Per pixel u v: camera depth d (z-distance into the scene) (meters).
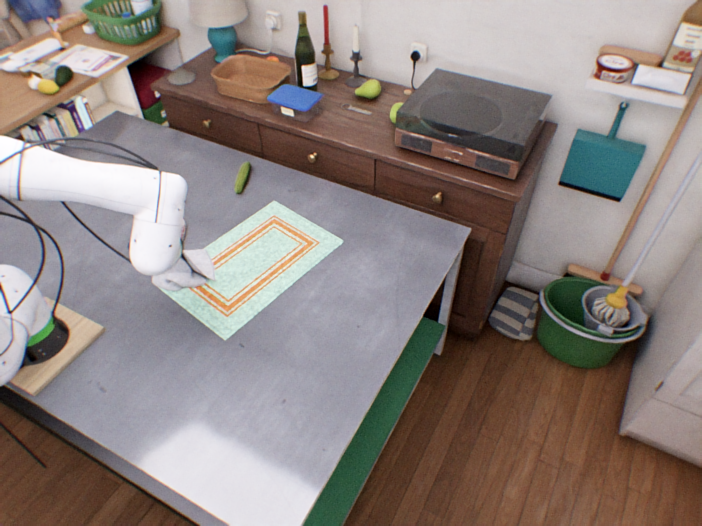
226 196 1.892
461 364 2.242
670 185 1.894
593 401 2.119
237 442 1.263
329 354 1.430
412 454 1.977
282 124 1.944
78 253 1.703
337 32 2.142
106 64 2.285
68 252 1.707
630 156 1.797
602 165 1.870
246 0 2.253
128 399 1.344
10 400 1.349
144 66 2.706
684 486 1.888
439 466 1.945
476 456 1.969
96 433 1.282
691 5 1.492
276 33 2.289
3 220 1.816
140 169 1.166
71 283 1.615
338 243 1.717
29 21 3.069
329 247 1.704
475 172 1.733
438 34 1.945
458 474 1.924
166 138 2.149
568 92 1.855
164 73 2.653
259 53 2.335
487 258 1.910
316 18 2.146
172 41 2.591
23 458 1.982
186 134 2.167
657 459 1.956
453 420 2.068
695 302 1.692
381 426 1.808
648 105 1.757
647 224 2.034
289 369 1.399
